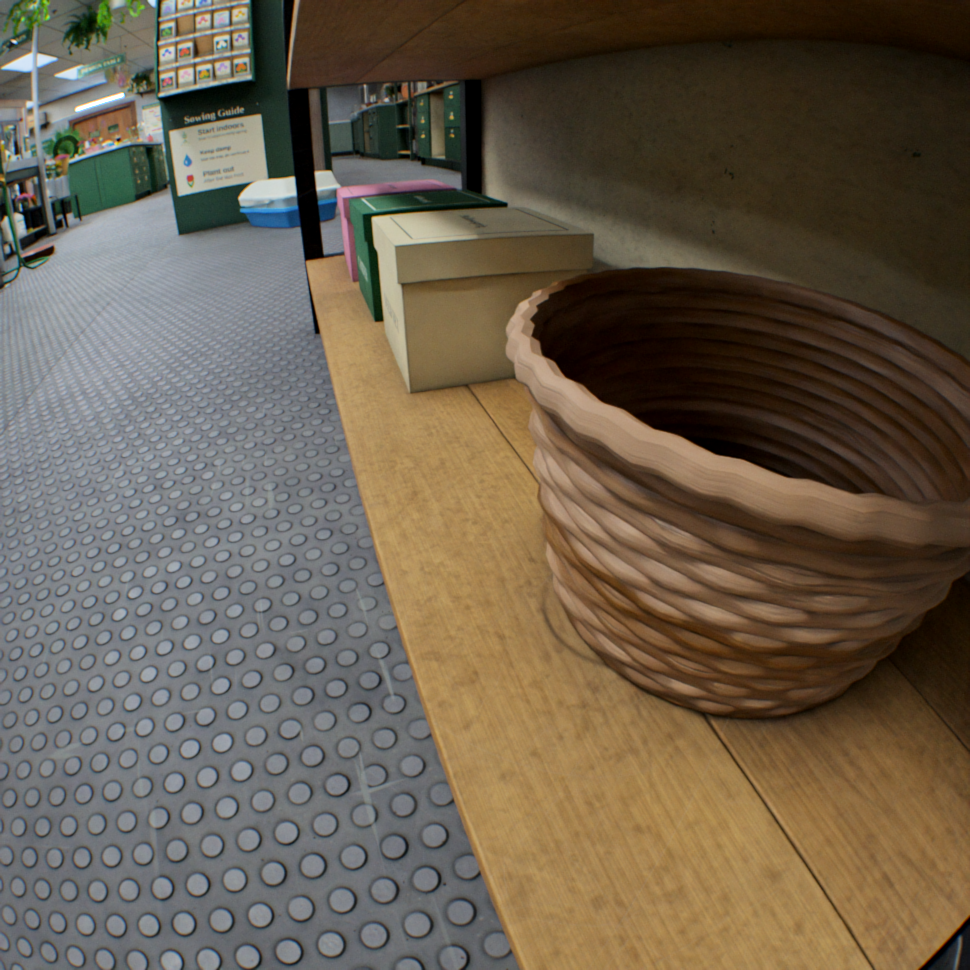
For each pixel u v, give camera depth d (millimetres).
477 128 961
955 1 103
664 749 226
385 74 740
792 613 170
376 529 352
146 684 419
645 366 350
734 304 331
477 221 513
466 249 443
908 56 225
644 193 566
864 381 298
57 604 486
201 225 2574
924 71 220
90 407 869
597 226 678
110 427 802
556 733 236
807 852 177
